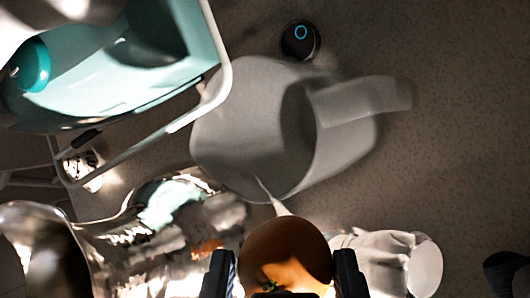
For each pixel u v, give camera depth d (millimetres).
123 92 371
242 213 392
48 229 357
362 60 394
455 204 367
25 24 299
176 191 393
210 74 480
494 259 336
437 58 363
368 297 226
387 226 398
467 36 350
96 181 572
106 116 425
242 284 258
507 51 337
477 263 363
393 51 380
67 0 297
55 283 380
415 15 368
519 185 342
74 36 348
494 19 339
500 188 349
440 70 363
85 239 317
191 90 496
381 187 397
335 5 402
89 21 314
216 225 380
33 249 368
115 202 579
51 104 390
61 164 512
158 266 353
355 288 231
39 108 399
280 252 243
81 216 617
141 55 331
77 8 301
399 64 379
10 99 401
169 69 348
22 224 346
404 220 390
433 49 364
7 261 2487
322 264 251
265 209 416
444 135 366
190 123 501
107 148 576
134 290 331
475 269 364
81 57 347
